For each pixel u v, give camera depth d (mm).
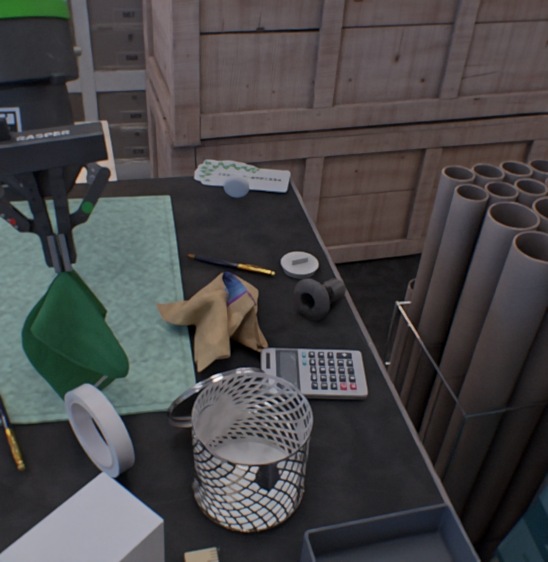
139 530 584
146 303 952
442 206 1196
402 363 1441
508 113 2318
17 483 722
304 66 2023
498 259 1089
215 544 681
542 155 2487
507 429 1257
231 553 675
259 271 1019
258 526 685
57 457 750
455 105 2237
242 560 670
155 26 2228
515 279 1023
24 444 761
